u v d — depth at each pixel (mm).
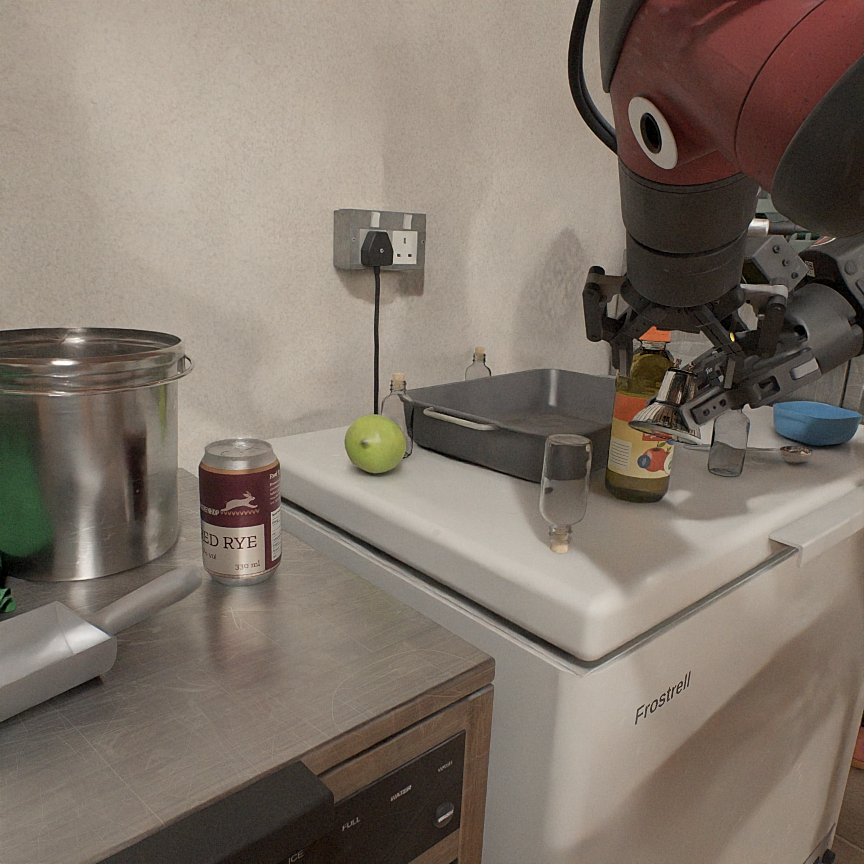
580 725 580
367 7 1039
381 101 1090
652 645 621
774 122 276
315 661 508
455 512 711
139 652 509
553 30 1294
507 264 1351
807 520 778
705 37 298
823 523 771
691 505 759
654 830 718
